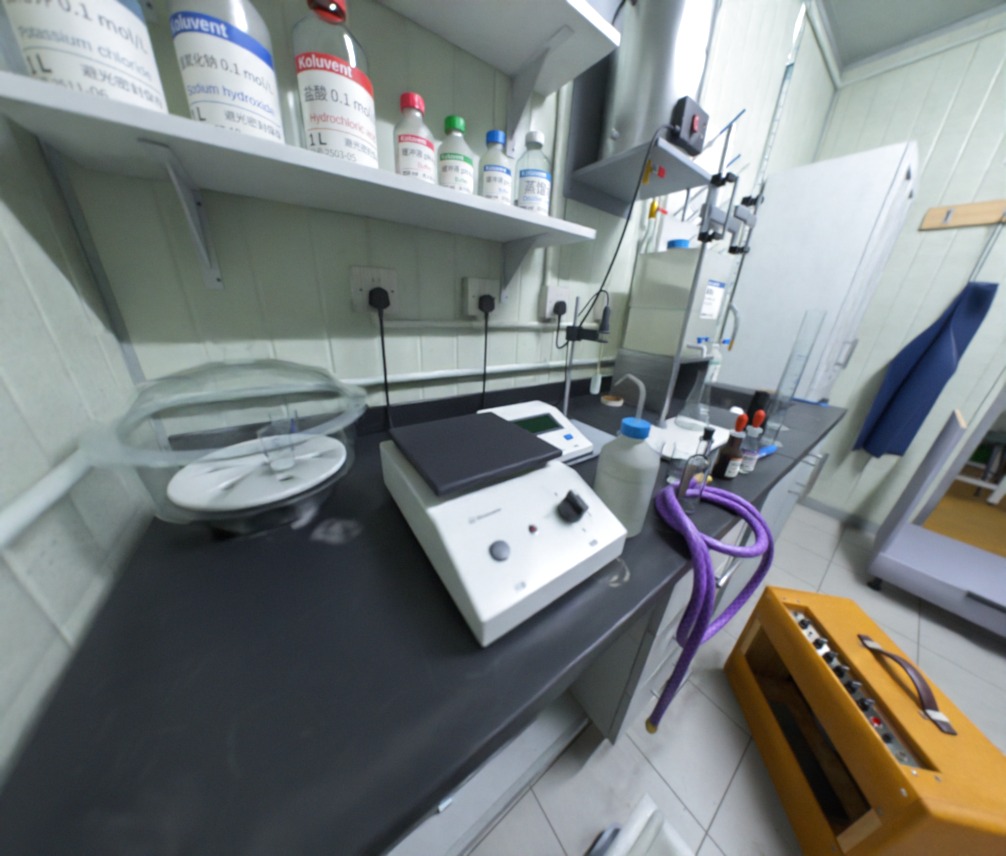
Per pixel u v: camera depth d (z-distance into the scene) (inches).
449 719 8.38
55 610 9.87
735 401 49.96
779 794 28.56
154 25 14.30
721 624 18.52
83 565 11.41
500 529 11.98
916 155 43.19
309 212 20.21
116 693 8.40
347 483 19.17
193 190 16.73
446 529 11.36
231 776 7.06
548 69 23.42
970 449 55.01
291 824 6.45
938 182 52.73
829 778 29.55
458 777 7.66
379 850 6.58
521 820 27.05
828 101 60.26
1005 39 45.26
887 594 52.10
